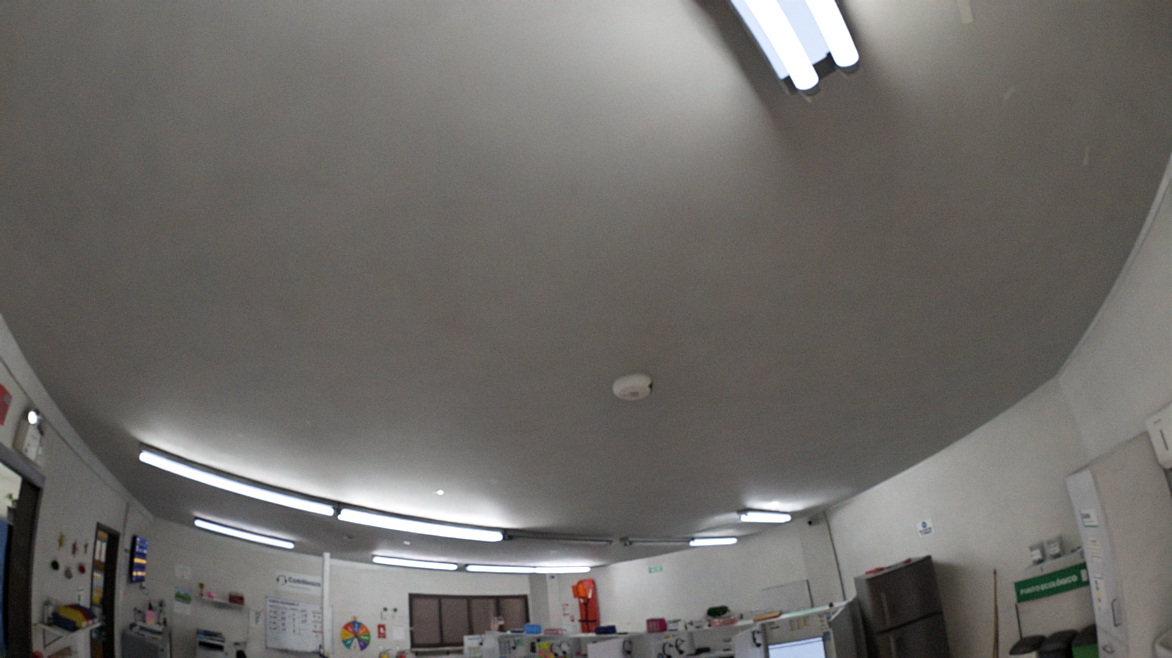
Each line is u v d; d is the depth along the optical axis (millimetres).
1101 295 1059
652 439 1545
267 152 425
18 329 391
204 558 3546
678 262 762
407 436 1295
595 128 514
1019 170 565
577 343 950
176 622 2741
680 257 751
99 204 336
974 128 499
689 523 3636
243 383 902
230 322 694
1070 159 512
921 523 3302
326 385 968
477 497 2038
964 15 327
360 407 1091
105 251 415
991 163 560
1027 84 396
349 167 490
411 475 1655
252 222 513
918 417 1936
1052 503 1888
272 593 4155
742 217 679
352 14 313
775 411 1475
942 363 1350
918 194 640
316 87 375
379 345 857
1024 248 783
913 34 377
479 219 620
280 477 1619
